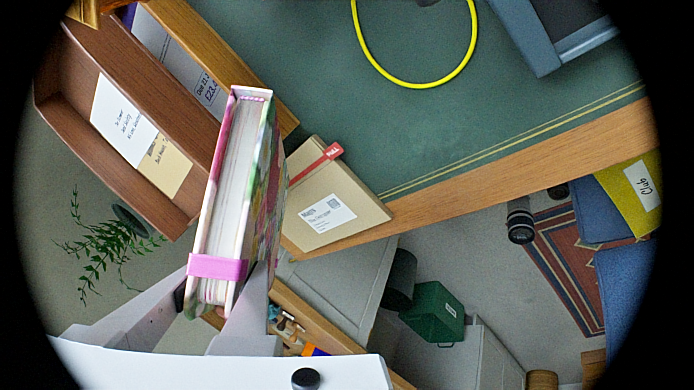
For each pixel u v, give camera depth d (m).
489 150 0.329
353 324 1.021
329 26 0.306
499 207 1.235
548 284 1.413
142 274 1.171
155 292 0.105
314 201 0.491
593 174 0.504
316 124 0.400
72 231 1.035
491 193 0.365
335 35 0.310
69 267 0.986
